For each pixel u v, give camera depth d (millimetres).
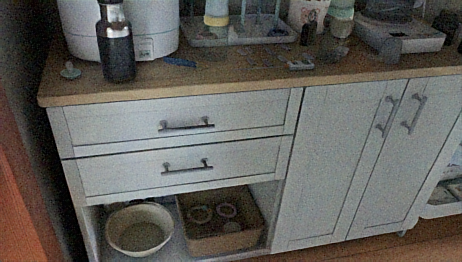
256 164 1042
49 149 1030
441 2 1381
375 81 956
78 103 787
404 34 1027
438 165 1244
